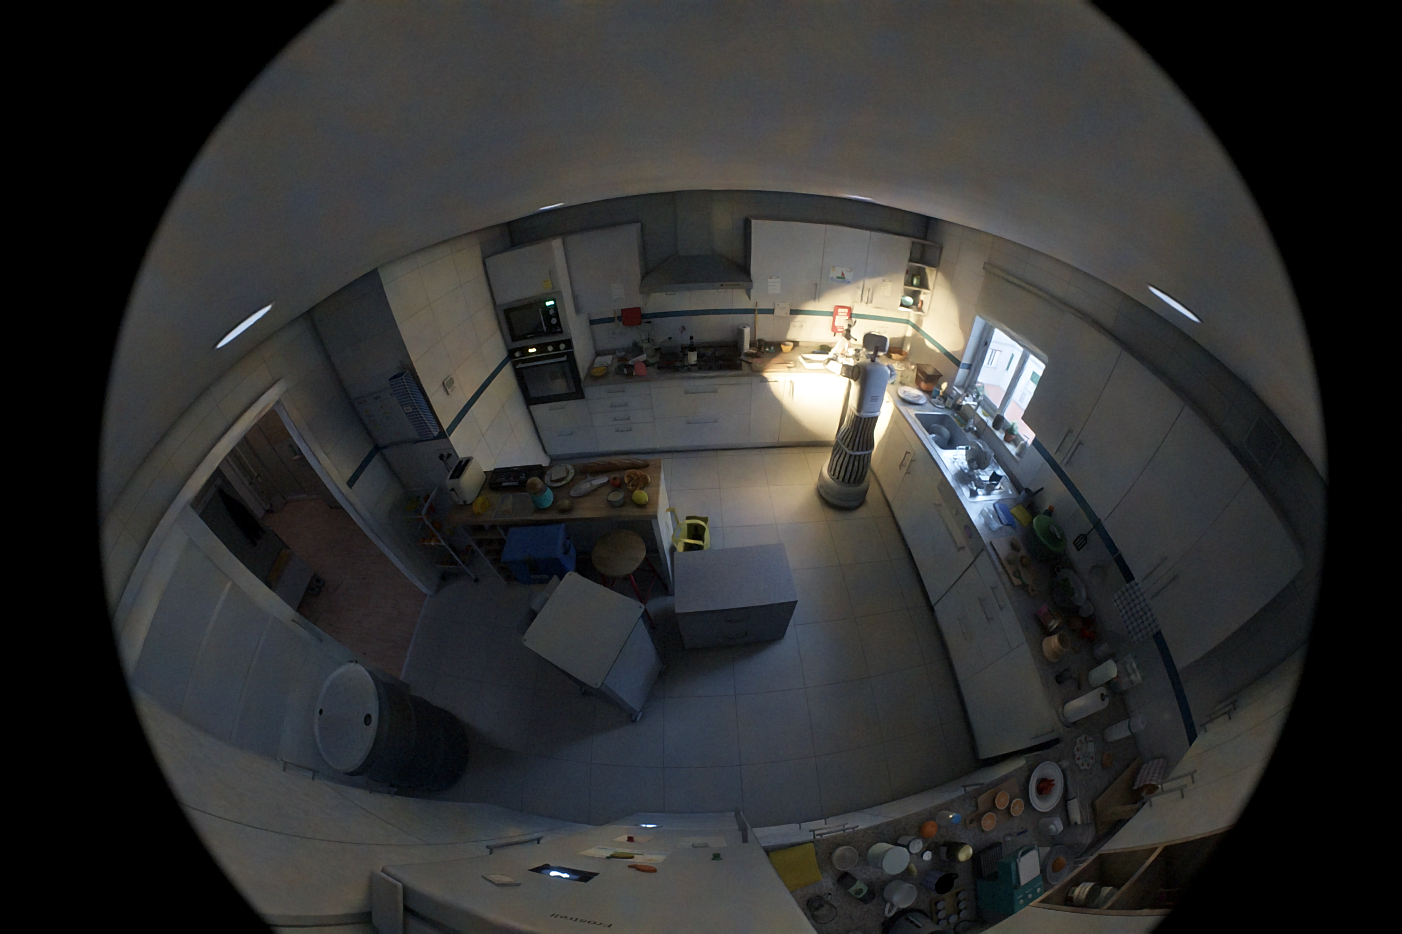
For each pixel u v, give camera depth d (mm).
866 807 1450
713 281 2473
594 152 301
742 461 3514
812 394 3140
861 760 1662
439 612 2341
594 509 1882
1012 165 145
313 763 791
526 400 2983
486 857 366
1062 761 780
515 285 2236
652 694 2025
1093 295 1024
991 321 1941
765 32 61
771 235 2325
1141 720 591
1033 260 1383
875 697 1933
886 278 2539
